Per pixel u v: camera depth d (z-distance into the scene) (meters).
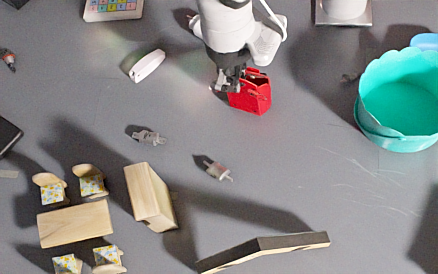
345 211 0.906
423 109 0.965
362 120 0.921
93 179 0.939
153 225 0.863
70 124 1.039
